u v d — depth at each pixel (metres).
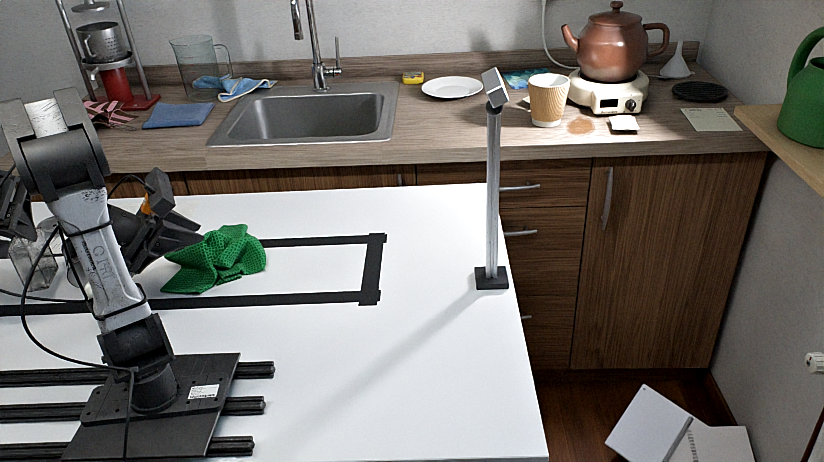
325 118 1.893
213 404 0.891
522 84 1.836
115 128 1.724
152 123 1.701
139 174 1.603
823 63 1.195
